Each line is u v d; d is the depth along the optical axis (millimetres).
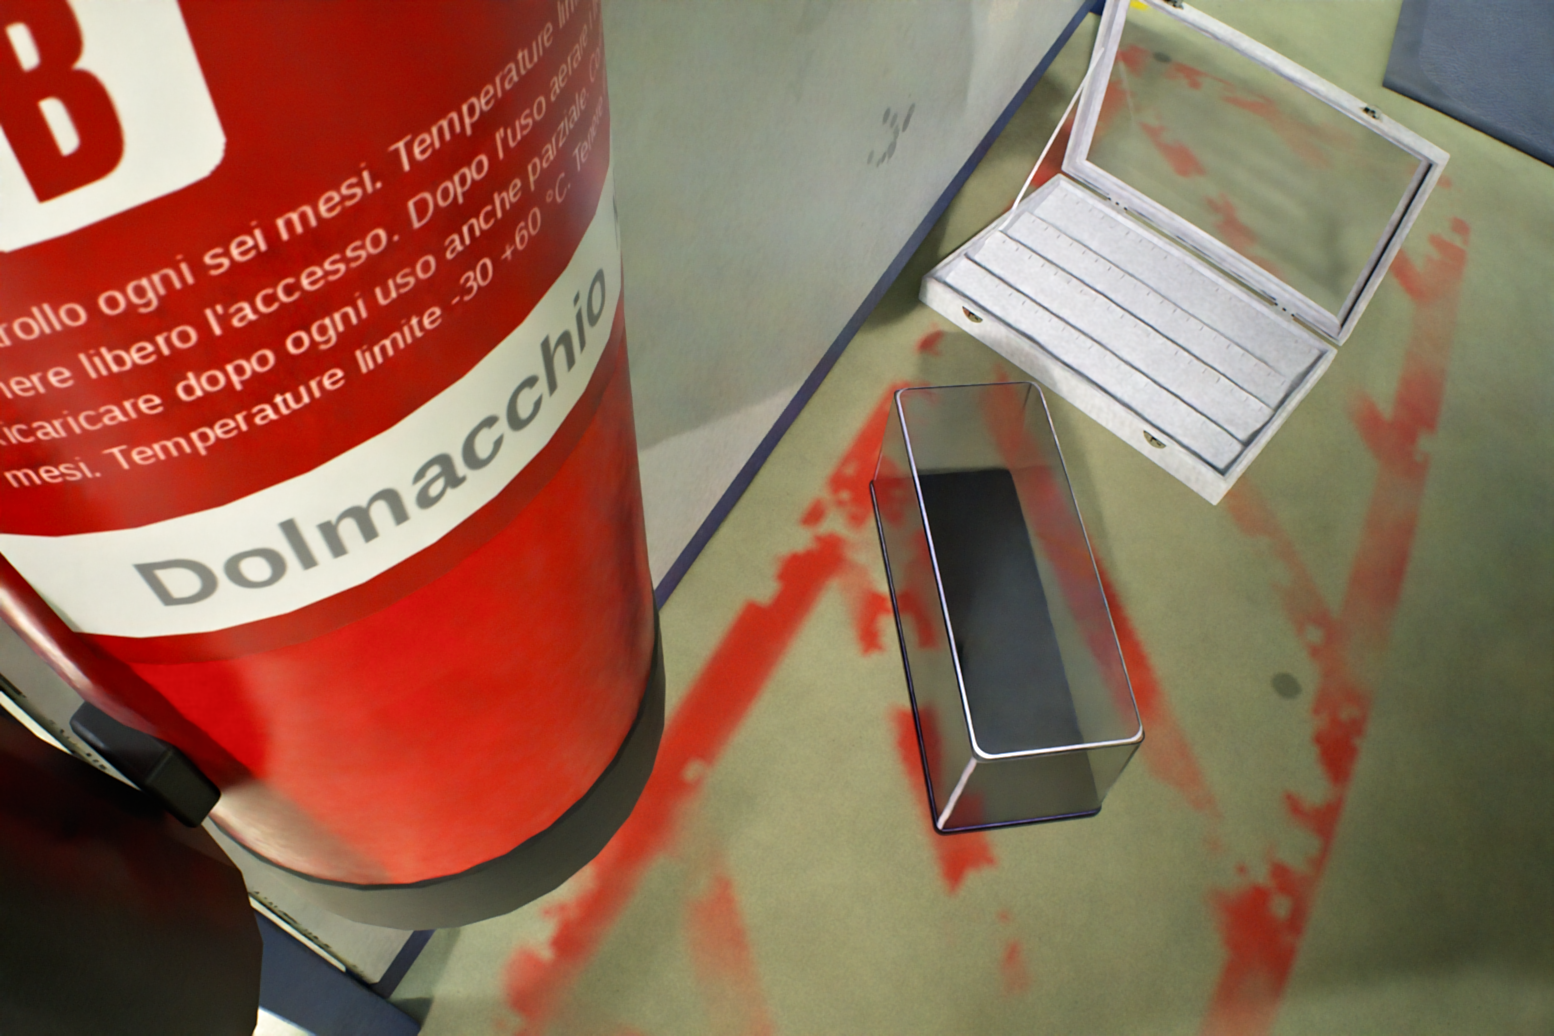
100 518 128
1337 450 1029
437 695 194
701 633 909
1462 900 794
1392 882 804
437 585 171
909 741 864
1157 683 894
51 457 117
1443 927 783
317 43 97
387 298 125
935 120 893
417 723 198
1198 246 1115
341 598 159
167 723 181
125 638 153
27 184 88
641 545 254
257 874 465
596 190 160
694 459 743
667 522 750
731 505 882
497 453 161
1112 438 1027
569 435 179
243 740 186
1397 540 975
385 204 116
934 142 919
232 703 174
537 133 133
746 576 938
